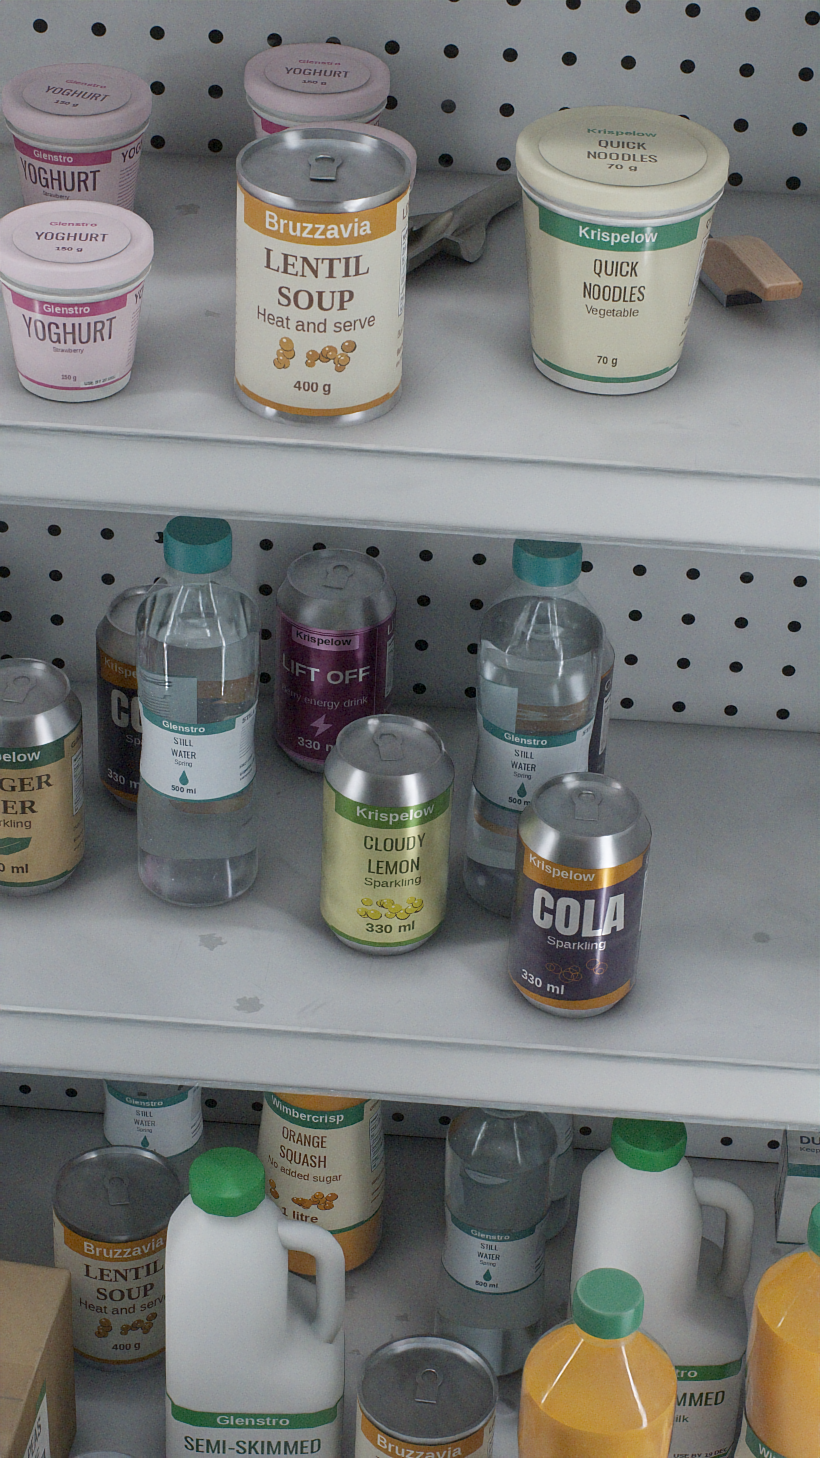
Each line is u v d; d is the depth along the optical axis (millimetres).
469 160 1605
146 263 1361
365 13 1563
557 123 1401
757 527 1368
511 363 1436
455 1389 1669
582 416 1397
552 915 1531
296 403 1372
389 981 1590
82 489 1379
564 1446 1511
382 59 1576
